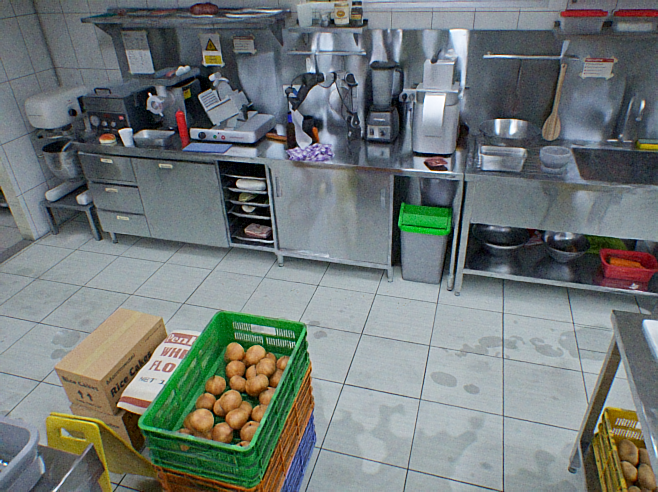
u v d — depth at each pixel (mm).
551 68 2924
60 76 3967
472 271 3032
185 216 3478
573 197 2619
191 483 1841
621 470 1659
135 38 3592
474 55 3007
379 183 2916
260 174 3269
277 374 1877
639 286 2826
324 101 3432
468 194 2778
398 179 3060
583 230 2698
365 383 2562
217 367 2005
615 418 1894
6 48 3531
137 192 3490
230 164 3366
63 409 2484
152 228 3628
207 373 1971
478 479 2085
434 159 2860
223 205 3365
